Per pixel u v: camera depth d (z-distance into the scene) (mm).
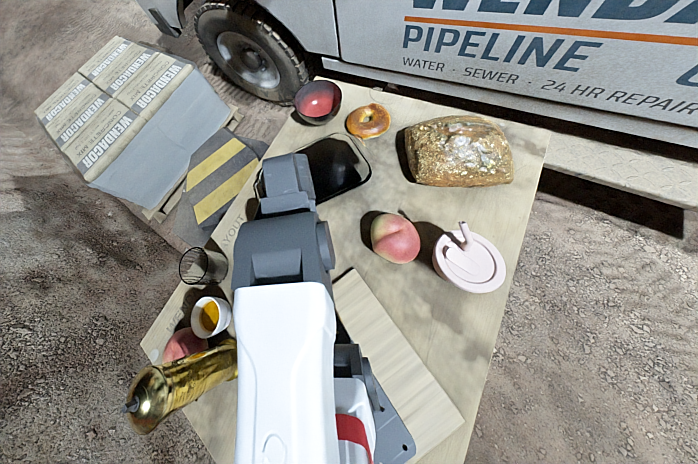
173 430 780
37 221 1402
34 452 650
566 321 867
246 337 155
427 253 454
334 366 306
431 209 487
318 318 152
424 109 596
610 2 492
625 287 862
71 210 1618
